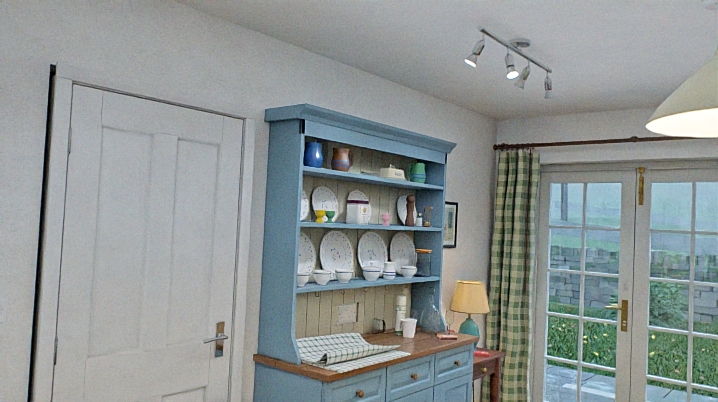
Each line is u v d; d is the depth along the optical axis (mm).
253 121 2554
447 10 2273
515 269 4171
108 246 2072
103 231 2061
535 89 3478
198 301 2368
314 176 2916
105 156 2065
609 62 2860
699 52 2641
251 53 2616
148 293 2191
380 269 3057
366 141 2909
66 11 1987
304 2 2260
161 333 2235
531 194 4199
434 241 3511
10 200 1860
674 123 1116
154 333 2212
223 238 2456
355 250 3172
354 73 3176
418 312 3555
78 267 1986
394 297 3459
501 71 3116
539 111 4114
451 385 3140
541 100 3764
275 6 2317
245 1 2279
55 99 1908
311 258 2864
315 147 2682
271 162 2673
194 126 2339
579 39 2541
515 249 4180
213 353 2424
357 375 2518
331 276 2950
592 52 2715
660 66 2887
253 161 2558
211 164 2412
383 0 2202
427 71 3187
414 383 2872
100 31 2080
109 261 2075
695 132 1131
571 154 4128
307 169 2592
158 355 2226
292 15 2411
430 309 3500
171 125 2258
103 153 2061
